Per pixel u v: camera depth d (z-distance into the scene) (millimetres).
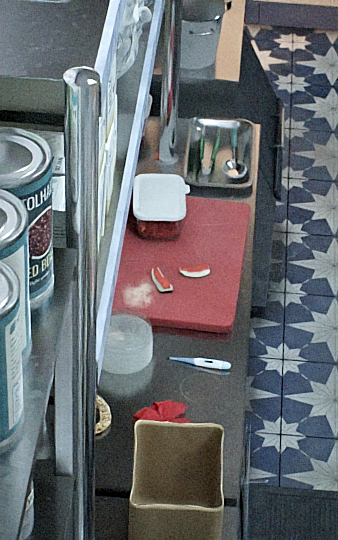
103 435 2907
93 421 1904
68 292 1642
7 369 1398
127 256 3319
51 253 1618
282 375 4185
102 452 2871
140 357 3038
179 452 2691
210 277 3277
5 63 1647
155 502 2772
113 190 2172
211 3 3899
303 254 4625
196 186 3583
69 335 1749
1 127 1588
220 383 3043
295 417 4053
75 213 1691
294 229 4724
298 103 5315
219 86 3856
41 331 1588
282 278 4525
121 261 3304
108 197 2110
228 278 3278
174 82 3519
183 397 3004
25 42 1685
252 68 4263
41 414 1489
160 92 3877
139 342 3119
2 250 1437
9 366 1399
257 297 4278
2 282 1390
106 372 3050
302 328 4347
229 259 3331
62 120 2227
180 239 3379
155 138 3736
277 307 4416
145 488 2752
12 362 1402
